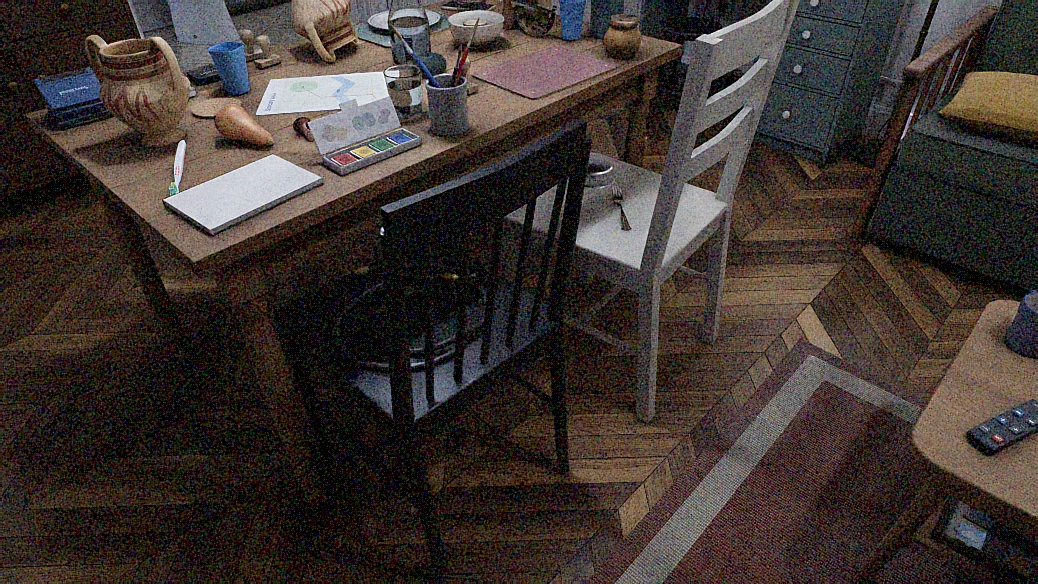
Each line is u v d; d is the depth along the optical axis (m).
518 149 1.456
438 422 1.150
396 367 0.974
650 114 3.173
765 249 2.254
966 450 1.044
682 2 3.183
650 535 1.403
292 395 1.252
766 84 1.412
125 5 2.379
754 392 1.730
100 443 1.631
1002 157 1.852
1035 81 1.937
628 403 1.708
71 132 1.306
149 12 4.360
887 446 1.580
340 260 2.241
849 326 1.933
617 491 1.498
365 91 1.454
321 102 1.406
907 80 1.956
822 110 2.626
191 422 1.679
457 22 1.702
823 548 1.375
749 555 1.365
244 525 1.444
